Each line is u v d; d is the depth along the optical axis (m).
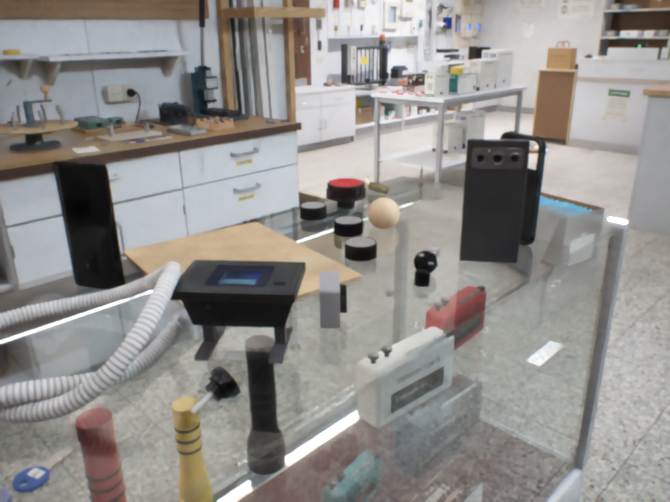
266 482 1.082
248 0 2.938
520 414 2.000
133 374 0.519
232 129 2.421
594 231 3.237
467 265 3.255
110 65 2.564
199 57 2.862
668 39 7.295
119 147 2.078
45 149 2.062
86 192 0.669
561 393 2.111
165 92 2.779
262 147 2.490
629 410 2.013
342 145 6.646
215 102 2.988
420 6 7.753
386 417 0.848
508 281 3.043
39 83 2.378
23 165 1.817
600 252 3.413
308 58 6.573
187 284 0.542
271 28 3.123
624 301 2.805
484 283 3.024
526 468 1.107
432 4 7.842
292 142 2.604
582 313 2.694
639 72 5.725
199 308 0.551
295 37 6.370
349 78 6.732
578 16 7.981
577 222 3.119
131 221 2.141
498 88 4.875
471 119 5.092
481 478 0.934
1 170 1.770
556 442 1.863
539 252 3.061
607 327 0.993
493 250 0.773
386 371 0.822
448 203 4.404
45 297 0.715
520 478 1.083
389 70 7.804
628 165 5.510
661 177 3.602
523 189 0.739
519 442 1.177
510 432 1.206
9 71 2.291
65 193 0.679
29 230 1.893
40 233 1.920
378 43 7.526
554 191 4.682
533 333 2.525
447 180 5.064
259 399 0.732
